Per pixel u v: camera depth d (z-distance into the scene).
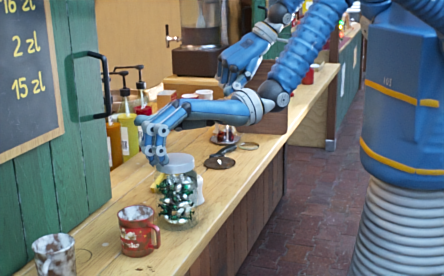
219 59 1.785
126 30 3.834
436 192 1.812
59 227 1.258
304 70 1.289
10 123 1.053
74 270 1.070
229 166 1.686
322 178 4.090
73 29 1.244
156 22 3.738
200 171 1.665
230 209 1.446
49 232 1.218
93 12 1.315
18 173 1.104
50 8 1.158
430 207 1.818
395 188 1.854
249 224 3.000
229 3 2.878
